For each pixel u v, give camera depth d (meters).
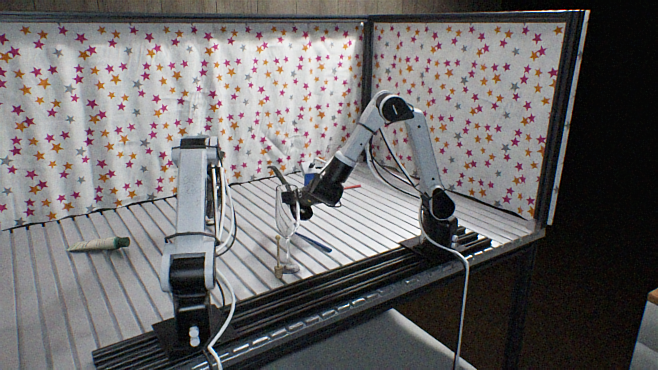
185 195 0.896
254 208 1.538
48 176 1.408
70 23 1.349
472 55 1.532
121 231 1.373
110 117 1.464
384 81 1.903
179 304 0.824
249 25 1.636
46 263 1.194
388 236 1.338
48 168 1.404
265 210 1.525
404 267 1.130
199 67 1.586
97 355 0.838
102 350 0.852
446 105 1.650
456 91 1.608
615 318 2.408
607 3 7.327
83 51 1.381
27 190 1.400
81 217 1.471
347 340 1.878
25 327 0.948
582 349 2.179
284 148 1.840
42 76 1.341
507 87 1.443
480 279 2.756
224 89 1.654
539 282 2.731
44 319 0.992
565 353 2.152
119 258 1.217
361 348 1.833
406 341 1.873
